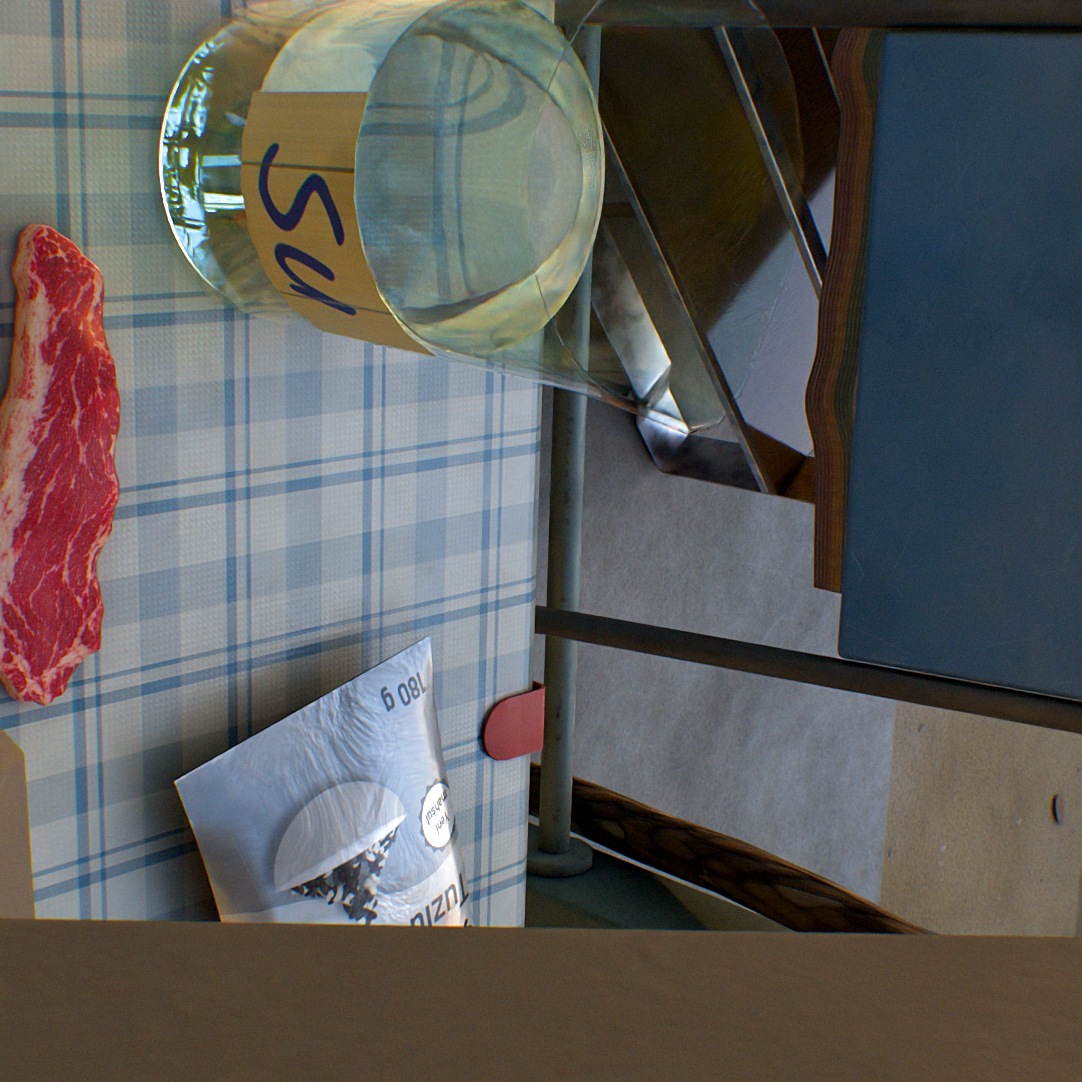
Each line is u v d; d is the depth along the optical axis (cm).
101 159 54.5
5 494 53.2
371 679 63.9
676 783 207.6
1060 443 97.8
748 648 109.4
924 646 103.9
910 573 103.4
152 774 60.3
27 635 54.6
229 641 61.5
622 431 188.9
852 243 114.4
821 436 117.0
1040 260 96.4
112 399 55.2
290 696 64.0
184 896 62.3
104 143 54.5
